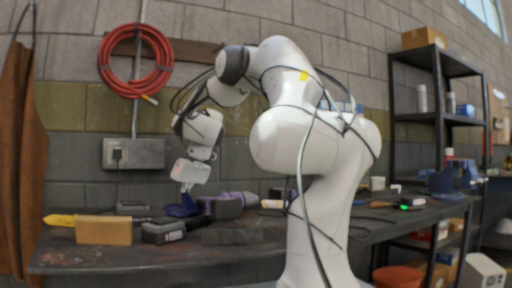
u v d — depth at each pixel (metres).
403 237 2.116
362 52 1.993
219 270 0.763
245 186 1.568
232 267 0.780
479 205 3.003
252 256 0.756
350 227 1.013
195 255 0.734
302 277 0.539
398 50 2.199
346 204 0.558
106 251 0.698
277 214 1.263
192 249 0.780
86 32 1.200
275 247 0.818
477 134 2.938
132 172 1.307
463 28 2.897
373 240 1.037
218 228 1.017
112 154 1.220
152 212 1.000
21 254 0.986
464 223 1.496
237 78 0.781
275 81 0.648
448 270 2.067
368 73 2.013
